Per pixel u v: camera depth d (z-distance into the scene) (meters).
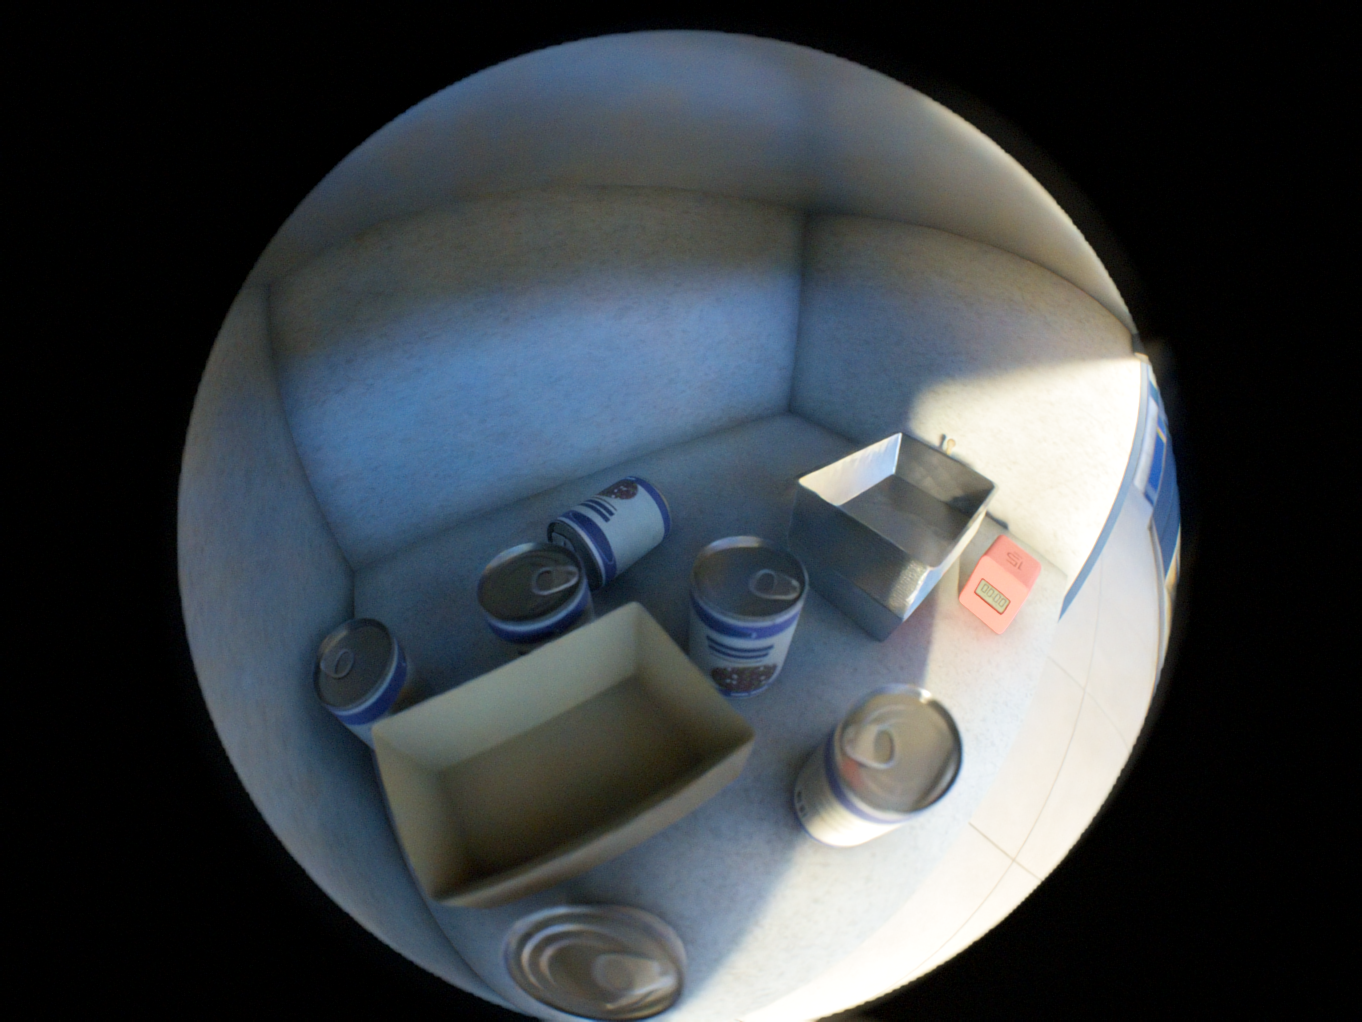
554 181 0.285
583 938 0.097
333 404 0.293
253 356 0.158
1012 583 0.289
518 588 0.253
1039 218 0.102
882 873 0.170
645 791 0.184
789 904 0.165
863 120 0.100
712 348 0.559
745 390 0.644
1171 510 0.681
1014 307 0.316
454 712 0.182
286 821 0.065
